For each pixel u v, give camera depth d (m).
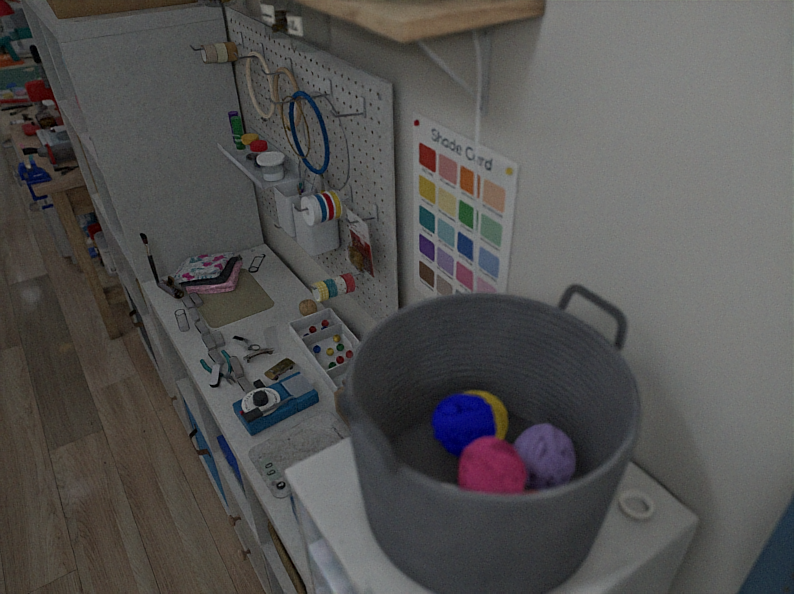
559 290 0.875
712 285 0.663
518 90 0.808
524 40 0.769
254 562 1.814
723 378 0.692
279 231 1.876
